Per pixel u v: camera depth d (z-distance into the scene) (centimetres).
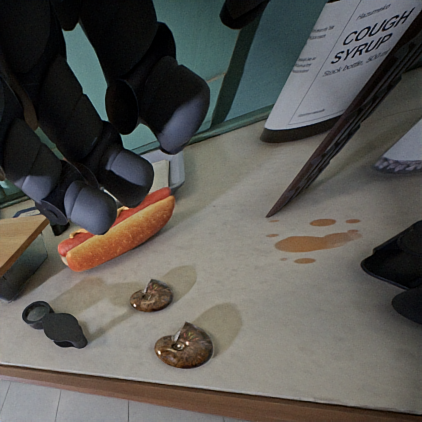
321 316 11.5
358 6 14.9
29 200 44.5
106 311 17.6
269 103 27.8
